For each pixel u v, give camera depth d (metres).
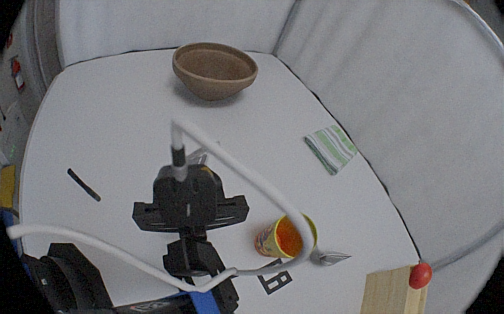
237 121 0.532
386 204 0.524
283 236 0.328
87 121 0.321
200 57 0.576
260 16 0.785
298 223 0.080
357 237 0.395
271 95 0.695
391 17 0.416
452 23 0.198
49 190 0.158
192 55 0.546
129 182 0.296
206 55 0.587
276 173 0.457
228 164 0.082
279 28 0.888
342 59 0.685
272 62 0.937
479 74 0.166
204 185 0.118
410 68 0.426
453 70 0.271
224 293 0.109
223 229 0.317
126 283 0.160
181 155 0.100
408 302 0.147
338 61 0.705
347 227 0.410
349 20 0.575
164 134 0.408
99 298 0.094
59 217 0.147
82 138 0.288
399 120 0.504
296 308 0.231
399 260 0.362
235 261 0.279
